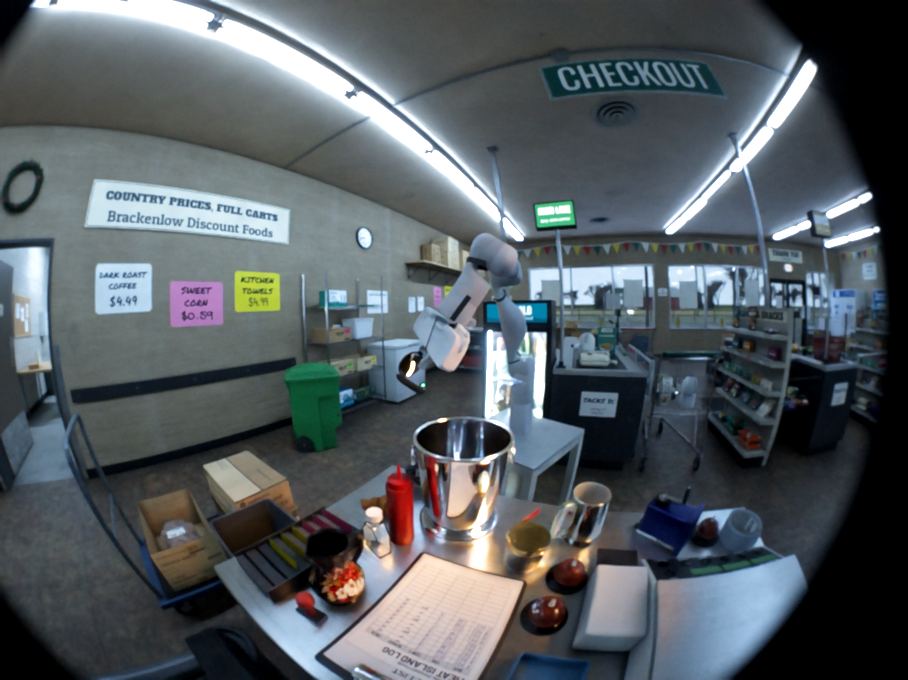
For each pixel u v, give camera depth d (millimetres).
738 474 851
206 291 2303
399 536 471
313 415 2470
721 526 214
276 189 2885
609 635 126
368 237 4235
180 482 1589
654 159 2083
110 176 1324
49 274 970
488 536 479
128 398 1614
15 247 655
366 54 1335
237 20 770
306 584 346
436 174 3408
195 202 2102
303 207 3234
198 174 2081
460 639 227
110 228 1434
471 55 1326
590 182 3137
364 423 3220
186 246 2095
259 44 1019
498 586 330
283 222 2998
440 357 552
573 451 984
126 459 1490
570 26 842
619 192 3240
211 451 2211
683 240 4514
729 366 1531
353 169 3190
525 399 1010
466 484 448
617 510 1208
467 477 446
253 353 2747
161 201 1807
